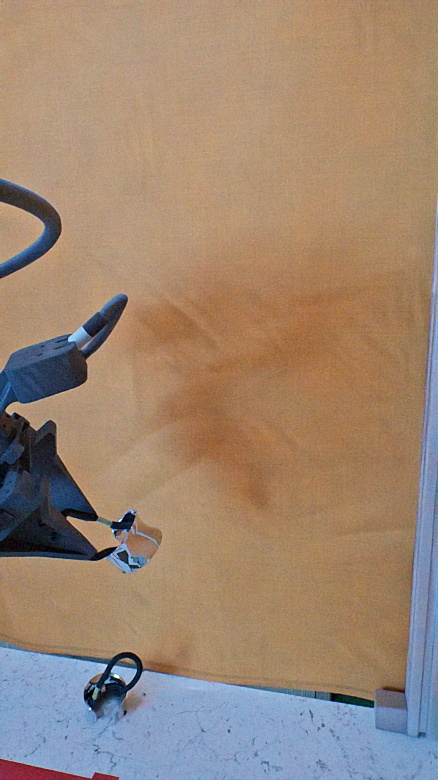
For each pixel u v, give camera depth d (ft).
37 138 1.732
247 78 1.547
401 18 1.445
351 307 1.626
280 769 1.605
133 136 1.674
